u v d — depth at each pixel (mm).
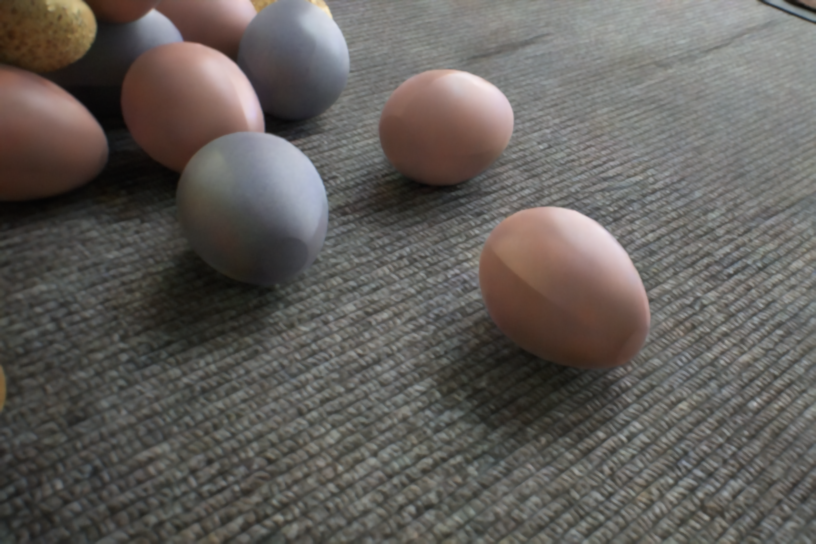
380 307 392
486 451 334
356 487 311
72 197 420
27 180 391
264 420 329
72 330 350
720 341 412
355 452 324
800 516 334
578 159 533
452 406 350
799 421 377
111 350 345
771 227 505
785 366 405
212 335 361
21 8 383
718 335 415
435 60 615
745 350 410
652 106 612
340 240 427
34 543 274
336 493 308
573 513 318
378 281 407
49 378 328
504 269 357
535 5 737
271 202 355
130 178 440
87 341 347
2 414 312
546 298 348
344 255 418
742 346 412
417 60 610
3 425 308
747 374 396
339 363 359
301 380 348
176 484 300
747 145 586
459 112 445
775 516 332
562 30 701
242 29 519
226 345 357
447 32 659
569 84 619
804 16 822
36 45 395
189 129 416
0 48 391
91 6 425
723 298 440
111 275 380
